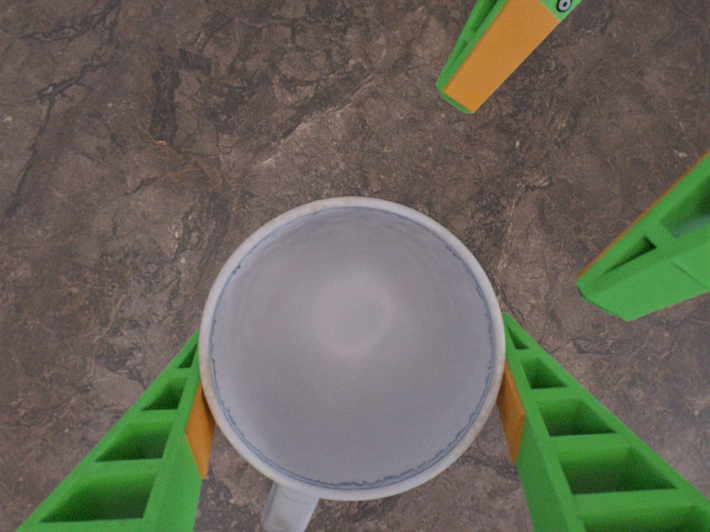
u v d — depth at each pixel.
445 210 0.271
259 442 0.121
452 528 0.250
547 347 0.265
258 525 0.244
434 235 0.117
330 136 0.271
